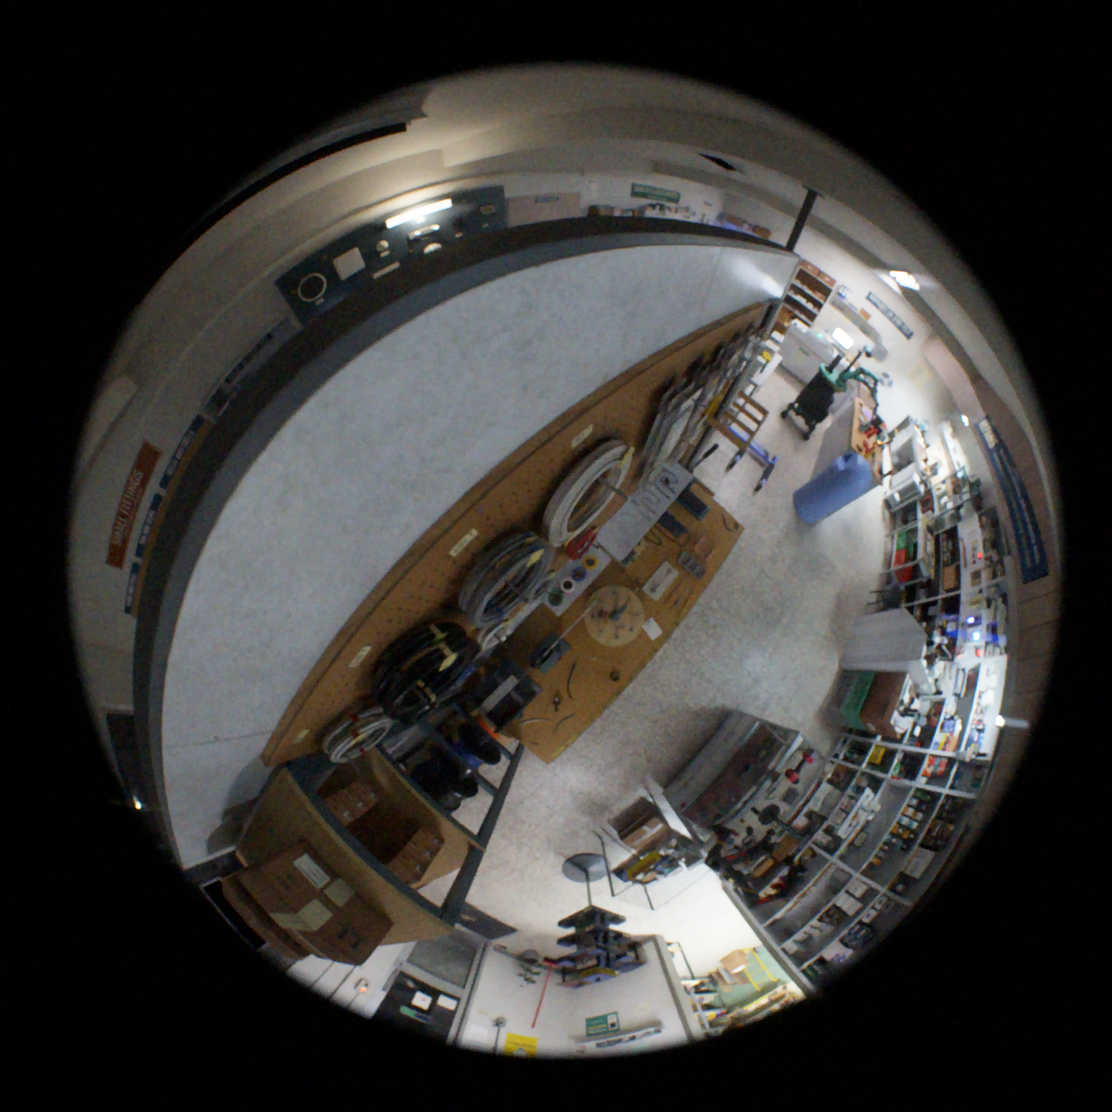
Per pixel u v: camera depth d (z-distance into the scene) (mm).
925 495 1981
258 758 210
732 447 2807
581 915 948
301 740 284
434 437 230
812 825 1279
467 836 511
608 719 2085
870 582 2365
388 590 300
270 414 92
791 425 2985
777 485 2688
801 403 2642
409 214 792
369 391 145
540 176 955
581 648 1428
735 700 2094
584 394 369
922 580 1689
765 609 2314
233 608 127
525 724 1317
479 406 244
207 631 102
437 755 1065
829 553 2469
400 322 122
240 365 767
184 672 77
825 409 2375
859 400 2169
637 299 262
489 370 217
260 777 224
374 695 367
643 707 2108
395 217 750
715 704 2093
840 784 1395
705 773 1625
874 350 2276
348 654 293
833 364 1870
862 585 2357
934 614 1320
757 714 2043
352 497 196
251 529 120
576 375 319
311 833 224
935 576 1579
